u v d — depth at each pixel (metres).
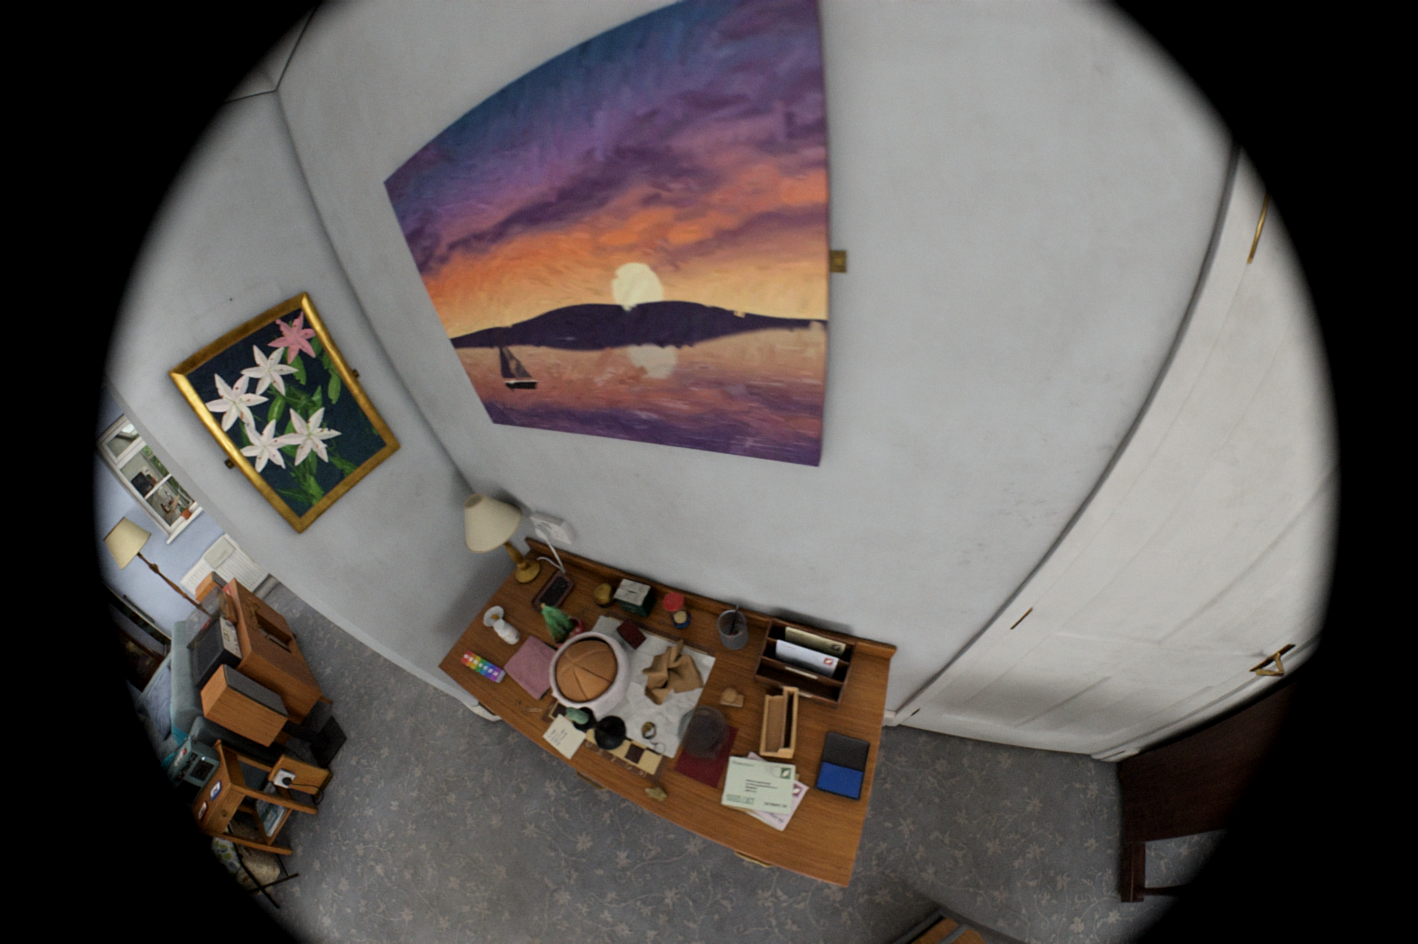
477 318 0.614
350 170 0.472
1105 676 0.659
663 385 0.564
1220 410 0.246
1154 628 0.492
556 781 1.292
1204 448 0.282
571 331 0.556
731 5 0.204
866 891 0.872
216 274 0.404
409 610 1.080
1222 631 0.406
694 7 0.211
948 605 0.692
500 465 1.043
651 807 0.701
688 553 0.939
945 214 0.293
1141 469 0.339
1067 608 0.562
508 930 0.804
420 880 0.899
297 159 0.474
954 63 0.194
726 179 0.331
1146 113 0.135
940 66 0.201
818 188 0.308
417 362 0.852
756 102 0.267
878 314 0.394
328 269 0.669
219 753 0.732
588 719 0.725
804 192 0.315
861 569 0.720
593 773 0.768
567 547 1.258
